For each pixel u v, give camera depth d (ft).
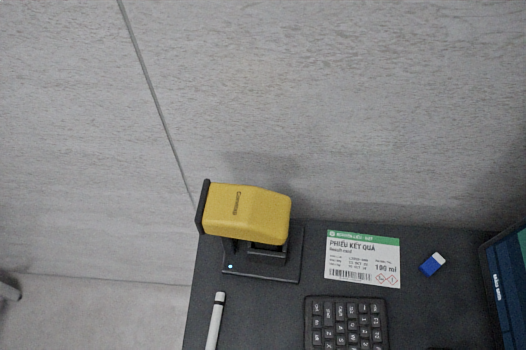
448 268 2.220
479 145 1.960
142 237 3.517
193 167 2.381
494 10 1.323
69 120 2.071
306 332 2.057
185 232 3.321
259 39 1.509
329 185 2.429
